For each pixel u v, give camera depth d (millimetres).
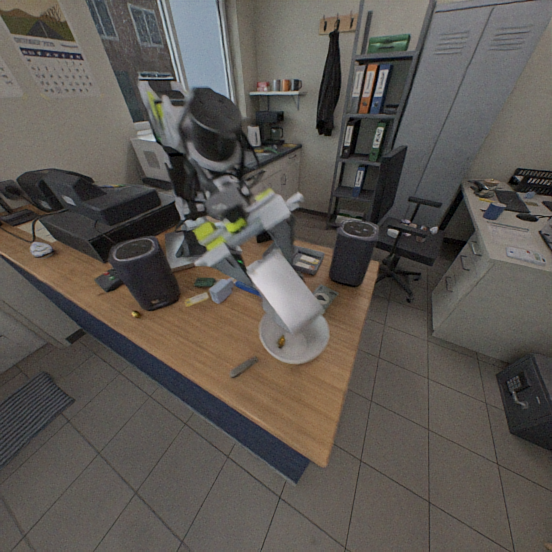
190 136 280
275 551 840
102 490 974
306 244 813
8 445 1098
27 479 1005
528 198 1636
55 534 878
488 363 1405
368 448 1078
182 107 288
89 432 1141
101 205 688
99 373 1381
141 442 1106
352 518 902
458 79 1424
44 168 1168
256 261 678
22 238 858
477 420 1164
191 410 1215
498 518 898
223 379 435
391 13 1698
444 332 1497
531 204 1557
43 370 1400
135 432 1139
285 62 2204
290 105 2417
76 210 788
